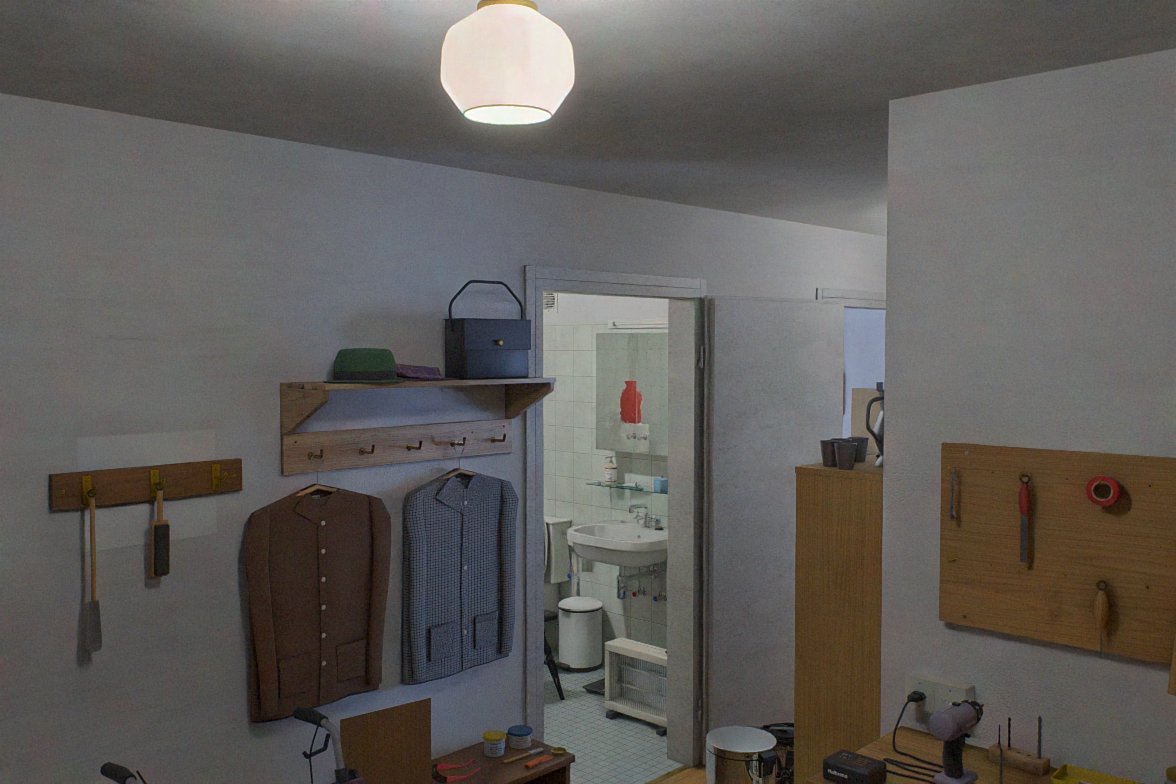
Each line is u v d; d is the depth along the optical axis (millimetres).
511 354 3405
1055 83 2265
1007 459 2335
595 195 3974
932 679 2473
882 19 1906
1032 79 2298
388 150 3169
